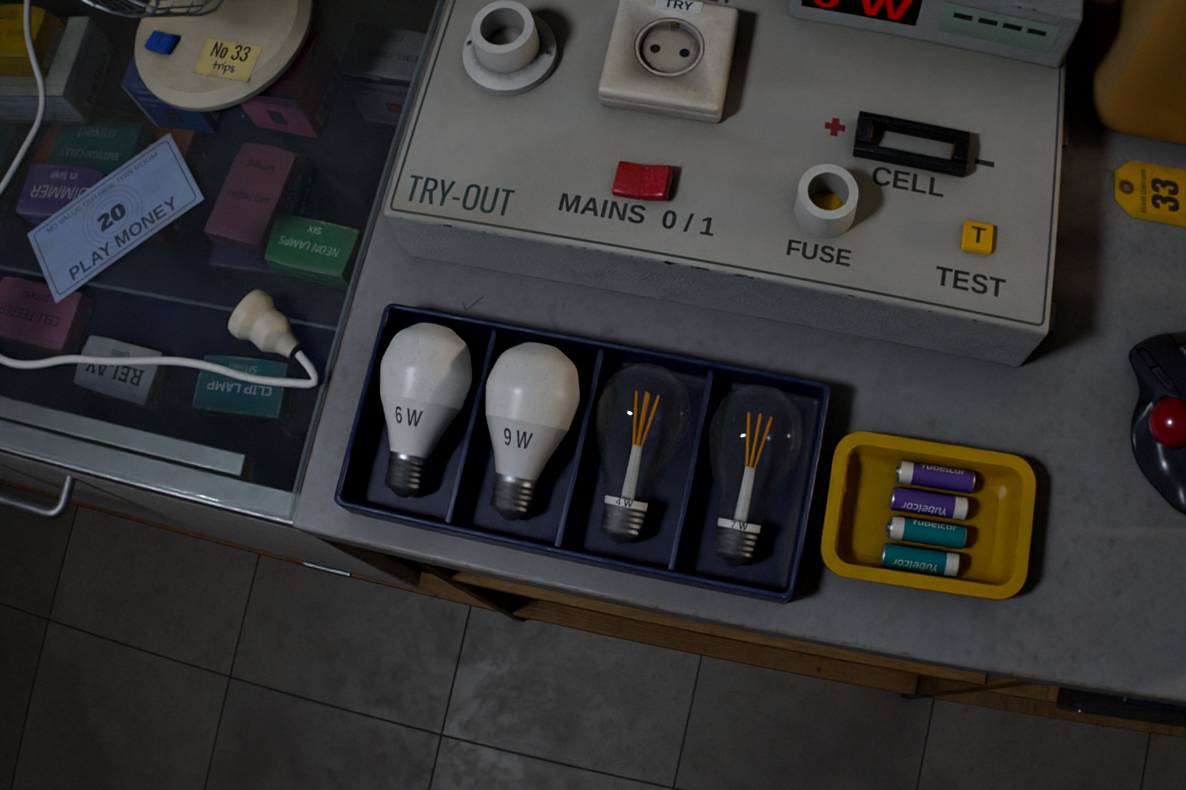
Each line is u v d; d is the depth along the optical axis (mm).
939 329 703
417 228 737
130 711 1626
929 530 695
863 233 695
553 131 732
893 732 1527
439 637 1619
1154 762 1475
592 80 740
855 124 715
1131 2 686
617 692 1578
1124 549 696
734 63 734
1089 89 769
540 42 737
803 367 748
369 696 1605
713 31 717
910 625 698
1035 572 699
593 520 730
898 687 1429
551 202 718
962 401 733
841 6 711
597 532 728
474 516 737
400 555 758
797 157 712
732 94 728
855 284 687
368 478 750
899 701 1538
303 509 752
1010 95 712
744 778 1530
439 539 739
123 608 1670
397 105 989
